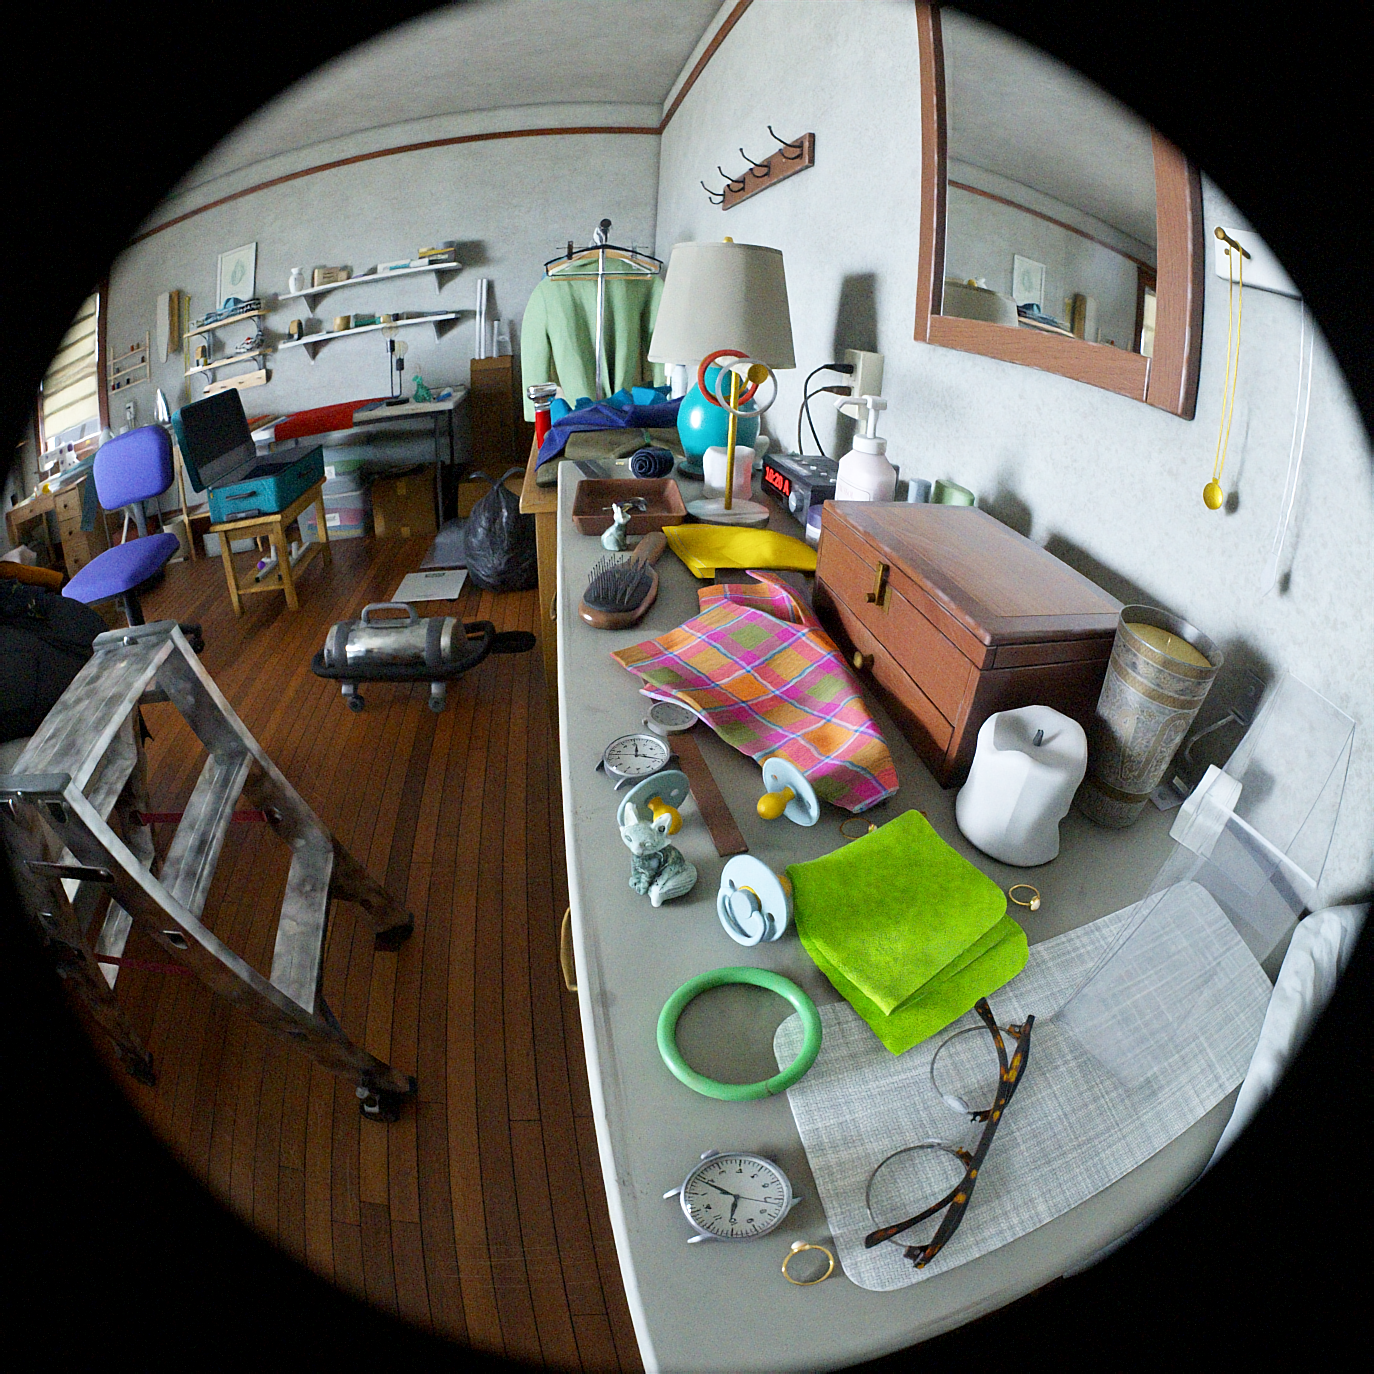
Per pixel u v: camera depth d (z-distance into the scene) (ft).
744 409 3.226
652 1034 0.858
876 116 2.462
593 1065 0.807
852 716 1.452
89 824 1.524
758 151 4.378
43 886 1.548
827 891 1.071
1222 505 1.244
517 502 8.332
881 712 1.612
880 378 3.135
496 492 8.245
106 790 2.446
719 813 1.270
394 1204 2.273
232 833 4.538
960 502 2.048
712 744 1.477
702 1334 0.433
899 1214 0.578
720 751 1.457
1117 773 1.171
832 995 0.921
